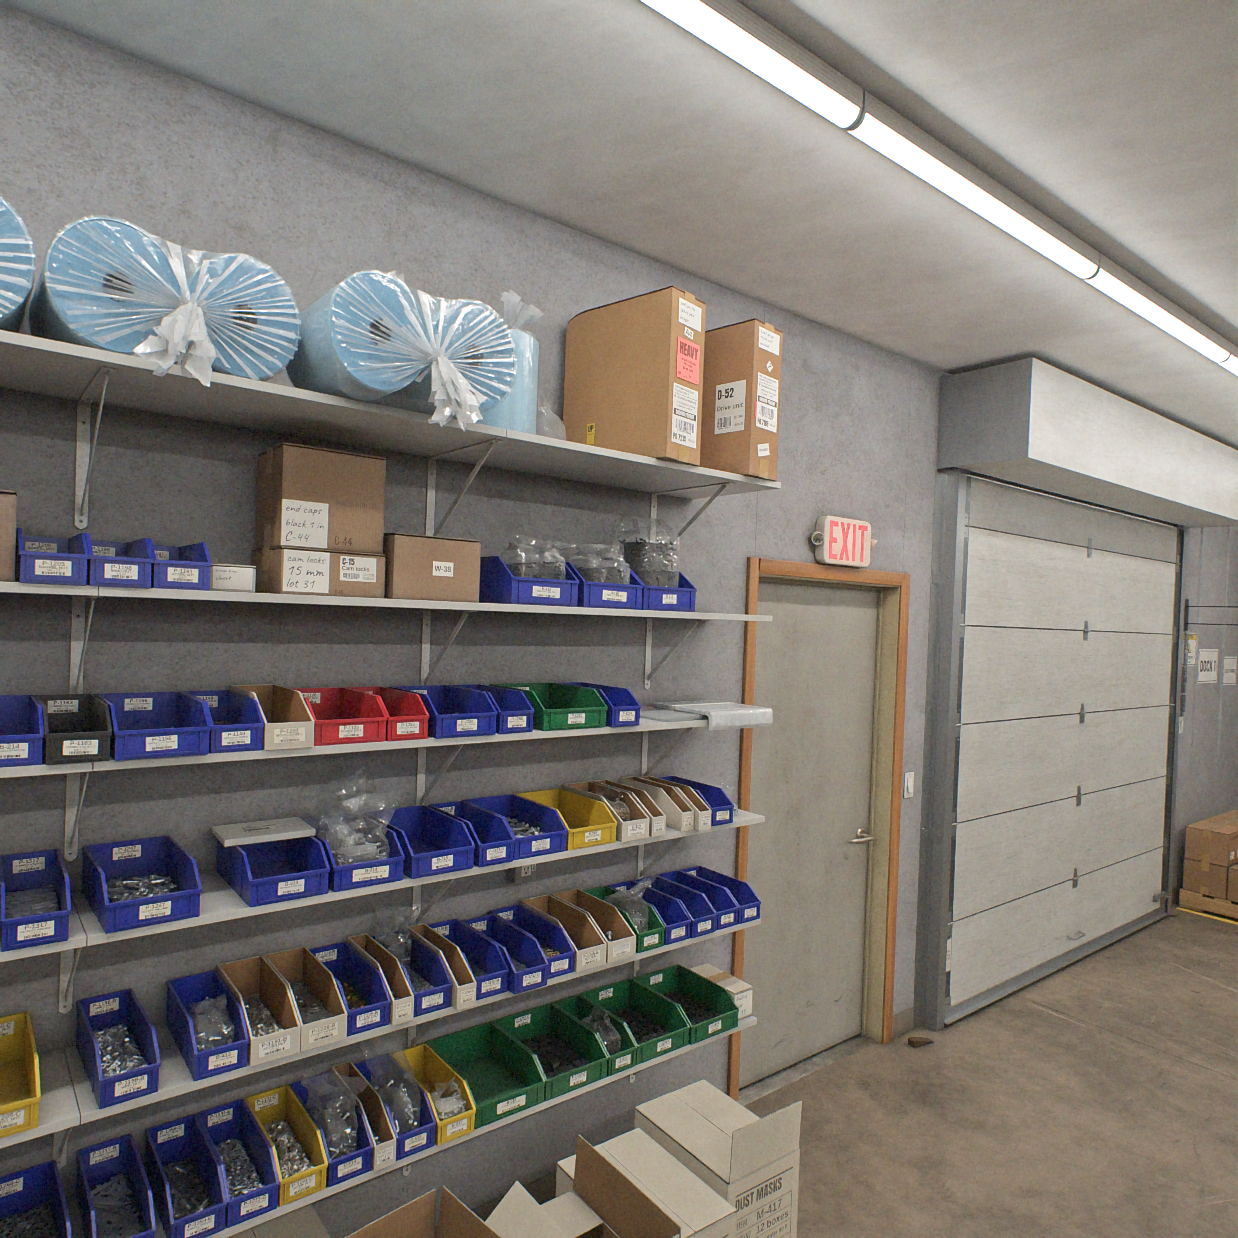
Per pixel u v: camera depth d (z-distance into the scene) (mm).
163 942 1953
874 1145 3030
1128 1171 2947
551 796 2598
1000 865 4261
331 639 2171
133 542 1785
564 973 2295
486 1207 2512
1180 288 2882
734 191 2334
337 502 1916
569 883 2668
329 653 2169
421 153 2202
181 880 1827
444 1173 2426
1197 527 5642
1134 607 5192
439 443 2121
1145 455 4323
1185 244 2560
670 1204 2111
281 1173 1916
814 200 2368
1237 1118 3301
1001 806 4249
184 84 1923
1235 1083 3559
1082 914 4873
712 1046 3095
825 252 2695
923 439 3818
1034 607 4396
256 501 2046
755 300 3107
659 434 2298
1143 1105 3362
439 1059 2277
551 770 2610
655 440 2306
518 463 2362
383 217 2220
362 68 1867
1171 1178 2920
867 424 3555
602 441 2432
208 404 1798
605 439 2425
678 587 2636
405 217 2258
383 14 1696
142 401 1795
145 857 1911
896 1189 2800
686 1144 2351
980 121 1977
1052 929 4643
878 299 3066
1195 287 2870
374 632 2241
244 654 2041
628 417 2370
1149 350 3515
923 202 2359
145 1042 1769
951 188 2143
